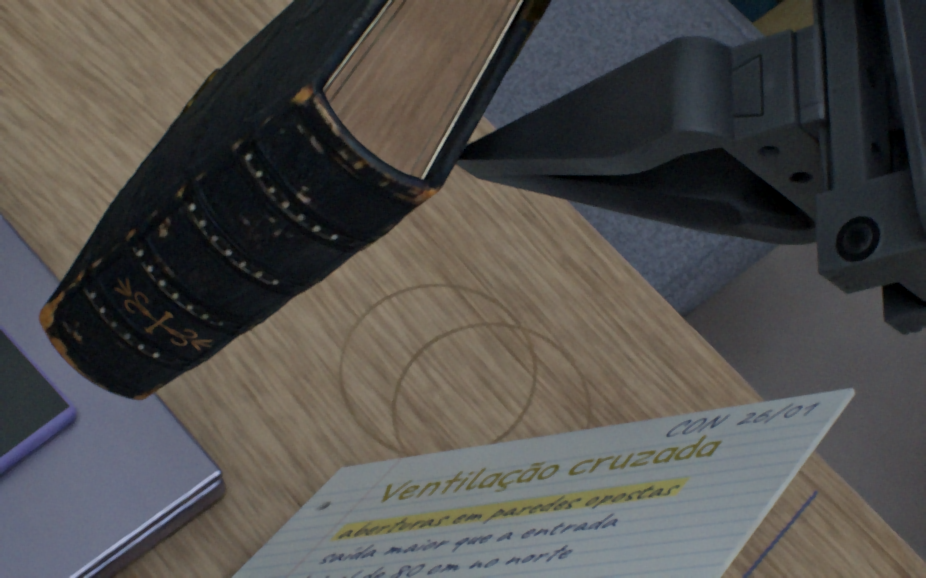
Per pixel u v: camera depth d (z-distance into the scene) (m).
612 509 0.763
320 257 0.482
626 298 0.932
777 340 1.756
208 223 0.488
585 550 0.744
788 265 1.785
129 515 0.869
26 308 0.908
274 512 0.891
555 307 0.930
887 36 0.462
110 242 0.522
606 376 0.916
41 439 0.877
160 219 0.501
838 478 0.896
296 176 0.462
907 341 1.754
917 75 0.414
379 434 0.906
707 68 0.444
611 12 1.329
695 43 0.446
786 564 0.880
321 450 0.903
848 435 1.720
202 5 0.998
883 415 1.727
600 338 0.924
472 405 0.911
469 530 0.795
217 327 0.517
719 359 0.919
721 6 1.344
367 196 0.457
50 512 0.869
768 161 0.448
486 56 0.478
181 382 0.917
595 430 0.828
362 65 0.459
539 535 0.769
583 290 0.934
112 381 0.552
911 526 1.687
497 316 0.929
